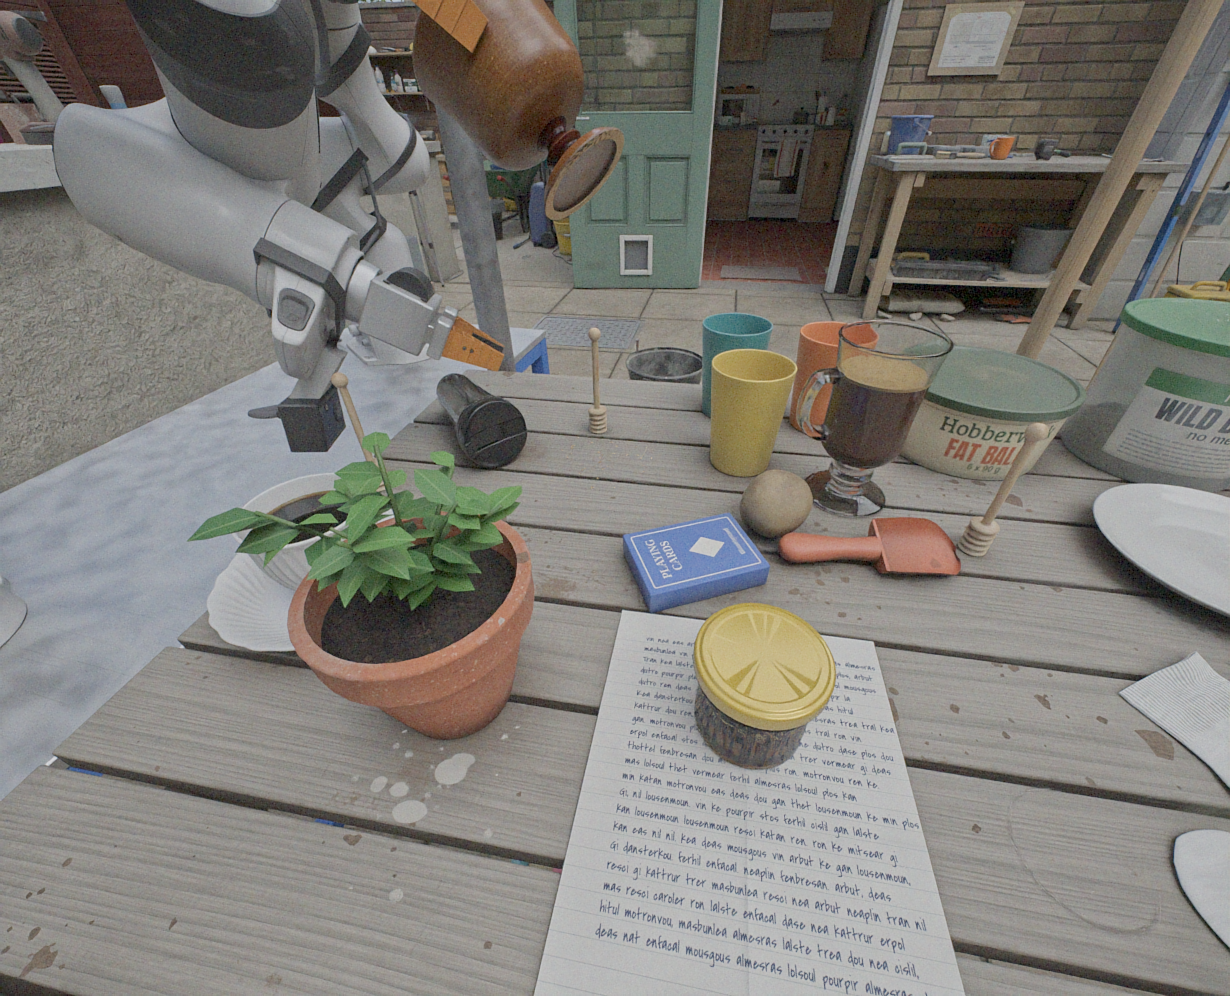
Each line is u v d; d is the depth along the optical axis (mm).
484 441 472
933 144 2977
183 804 251
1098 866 228
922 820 244
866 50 5121
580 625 338
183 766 266
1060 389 453
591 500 448
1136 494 424
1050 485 463
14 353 953
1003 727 280
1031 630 333
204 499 650
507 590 256
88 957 205
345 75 708
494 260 616
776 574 375
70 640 475
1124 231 2612
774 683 230
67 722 410
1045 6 2569
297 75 339
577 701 294
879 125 2963
